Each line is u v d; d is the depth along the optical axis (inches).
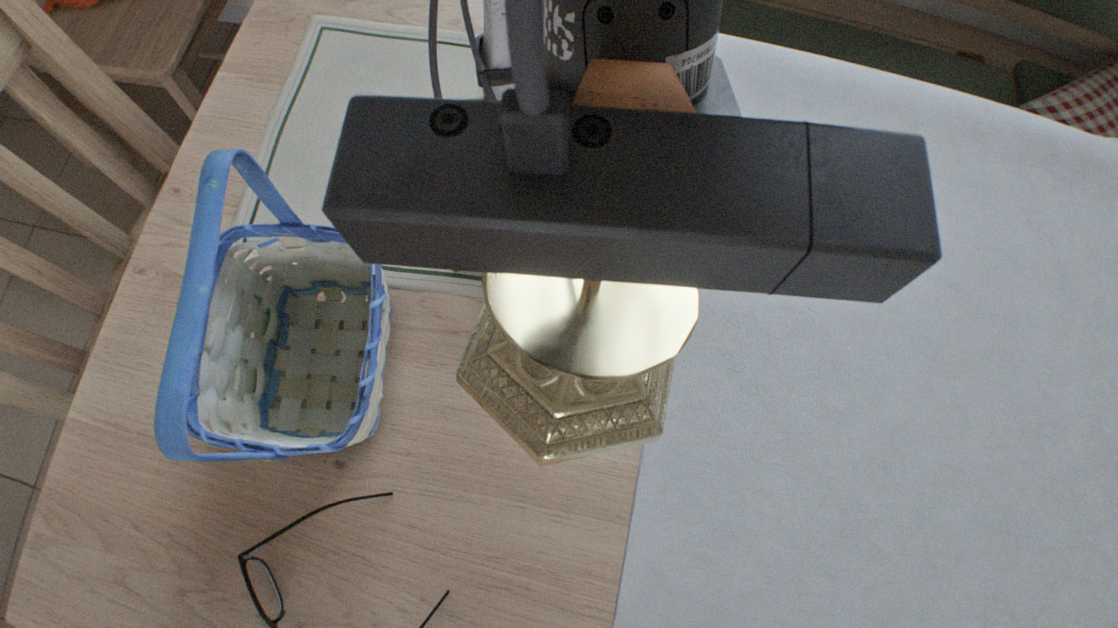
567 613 20.19
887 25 44.83
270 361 21.54
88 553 20.19
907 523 21.21
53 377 51.55
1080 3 37.25
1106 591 20.37
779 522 21.16
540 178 4.67
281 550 20.54
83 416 21.71
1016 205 25.48
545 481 21.51
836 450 21.99
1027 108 38.73
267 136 25.61
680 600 20.30
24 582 19.72
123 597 19.79
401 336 23.03
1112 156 25.88
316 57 26.97
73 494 20.81
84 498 20.79
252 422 20.36
